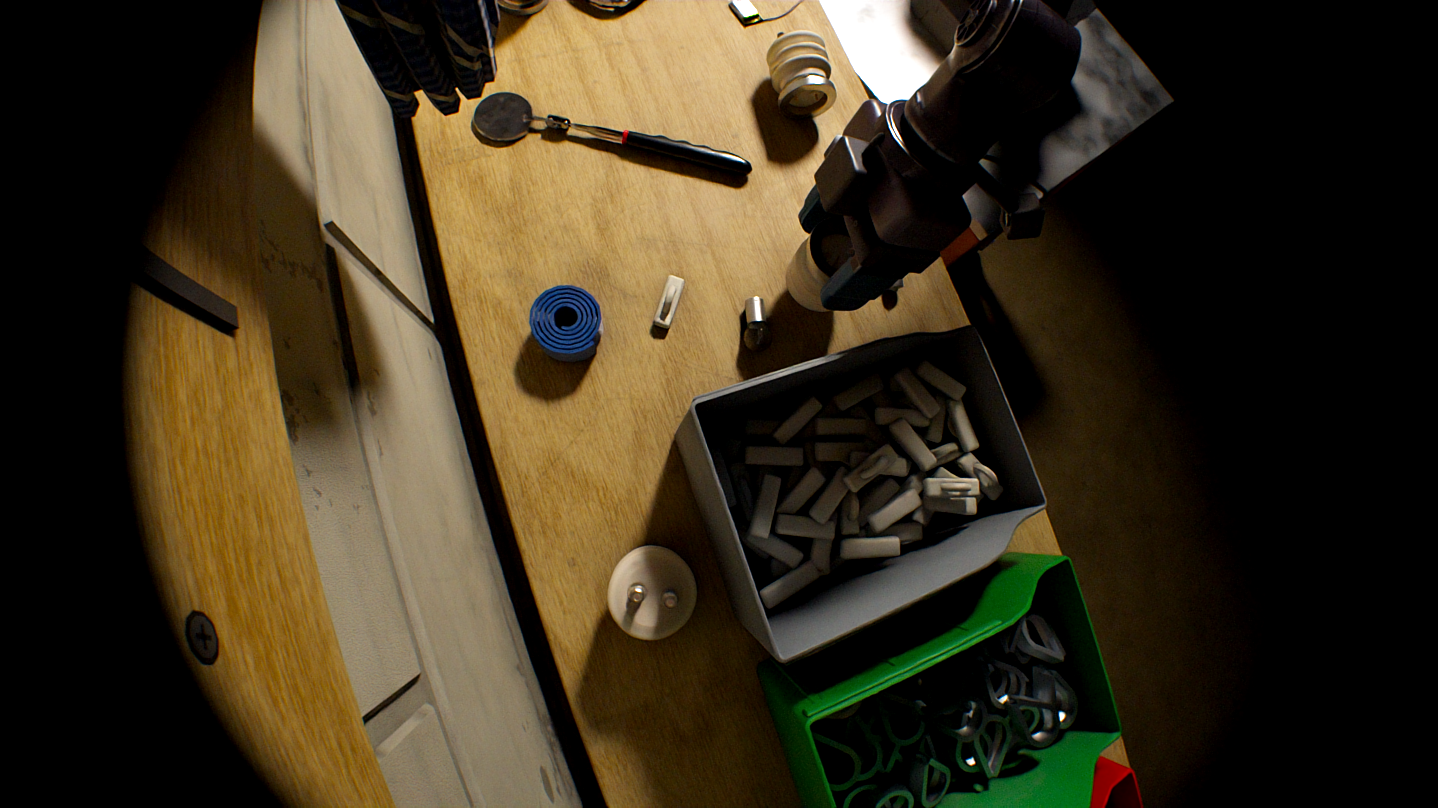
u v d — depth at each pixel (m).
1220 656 1.297
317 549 0.167
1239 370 1.525
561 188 0.441
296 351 0.192
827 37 0.534
